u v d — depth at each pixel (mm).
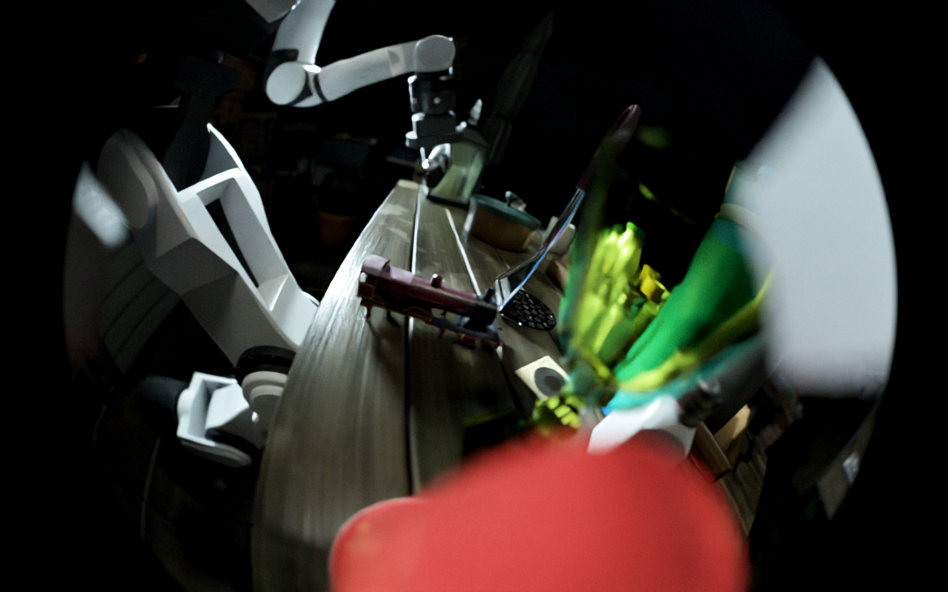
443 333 191
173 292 496
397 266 271
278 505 53
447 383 161
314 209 2023
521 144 5265
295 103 245
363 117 4699
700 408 82
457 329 192
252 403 196
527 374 193
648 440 99
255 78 825
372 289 172
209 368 533
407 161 1958
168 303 462
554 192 3682
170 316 481
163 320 426
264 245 230
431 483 98
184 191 87
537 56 1129
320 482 74
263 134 1045
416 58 258
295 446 82
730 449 147
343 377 130
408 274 187
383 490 85
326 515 62
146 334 304
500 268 388
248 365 201
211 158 143
